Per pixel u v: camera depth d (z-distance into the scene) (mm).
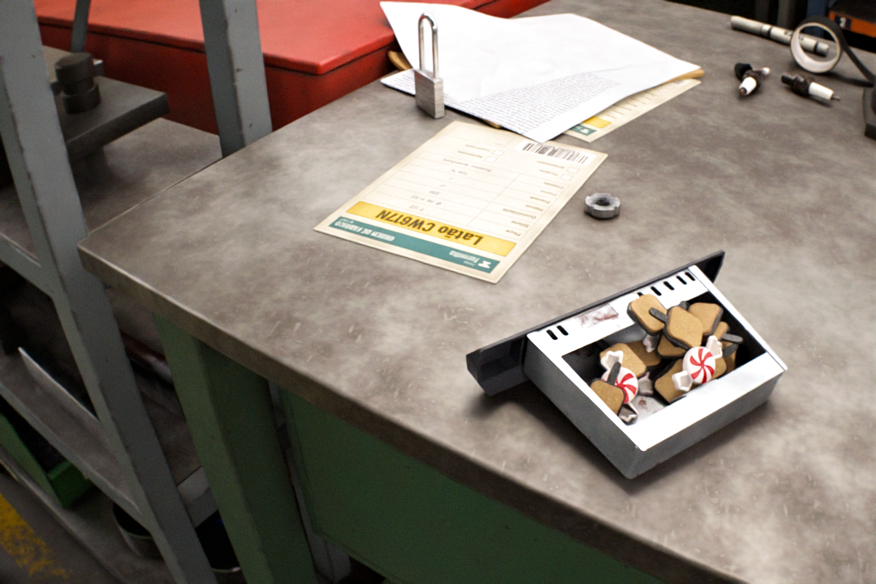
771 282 520
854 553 339
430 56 846
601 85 776
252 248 565
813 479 379
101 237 584
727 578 337
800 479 380
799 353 460
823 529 353
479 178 637
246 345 482
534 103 746
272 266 545
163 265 550
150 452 761
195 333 518
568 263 542
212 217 602
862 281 519
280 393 681
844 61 900
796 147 690
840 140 706
